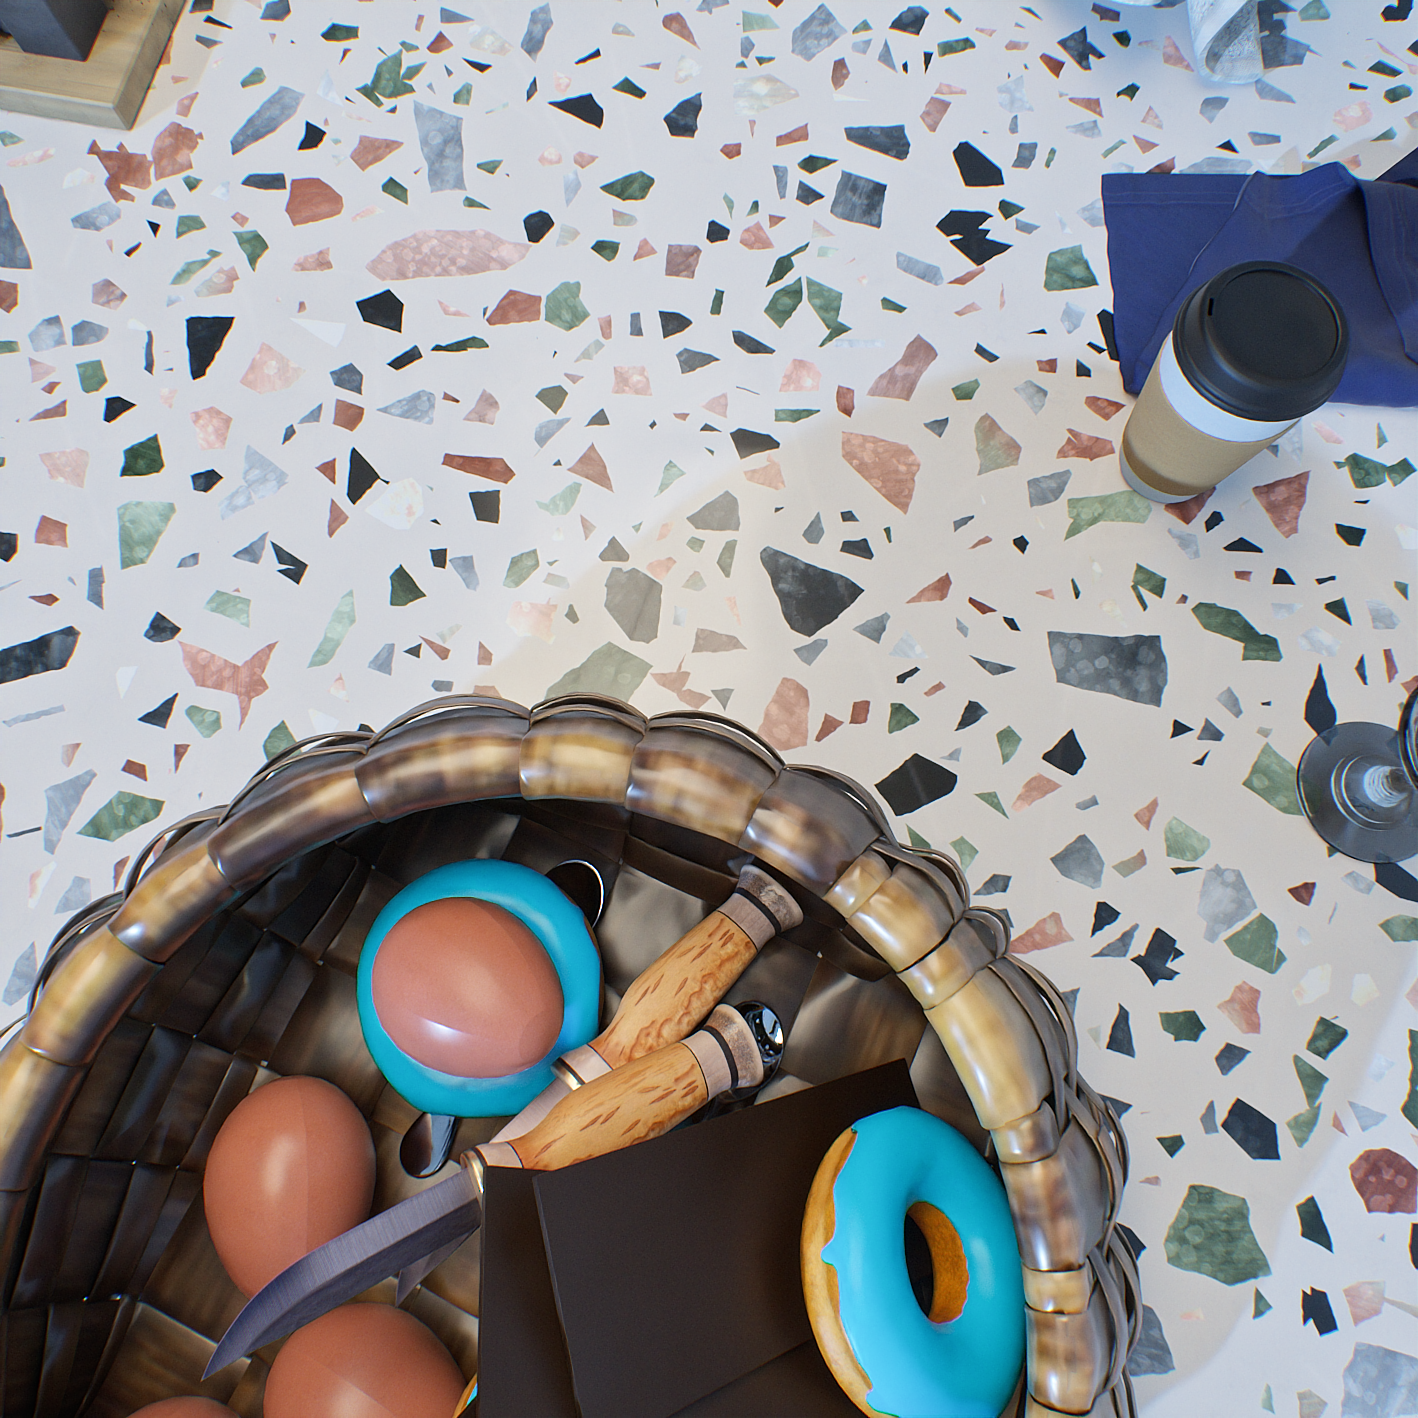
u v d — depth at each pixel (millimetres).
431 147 556
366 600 489
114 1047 397
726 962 402
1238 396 403
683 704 475
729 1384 332
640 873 451
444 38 576
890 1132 368
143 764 469
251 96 566
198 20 579
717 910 416
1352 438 510
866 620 486
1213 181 547
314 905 439
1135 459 479
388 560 494
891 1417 335
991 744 470
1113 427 512
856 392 517
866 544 496
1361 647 482
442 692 477
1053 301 530
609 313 529
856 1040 432
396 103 564
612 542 496
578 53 573
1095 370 520
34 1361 378
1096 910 451
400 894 418
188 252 540
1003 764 468
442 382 519
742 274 535
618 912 446
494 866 417
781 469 506
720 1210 349
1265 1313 410
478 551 495
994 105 563
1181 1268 414
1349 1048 436
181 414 515
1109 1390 321
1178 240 537
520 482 505
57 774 467
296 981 438
